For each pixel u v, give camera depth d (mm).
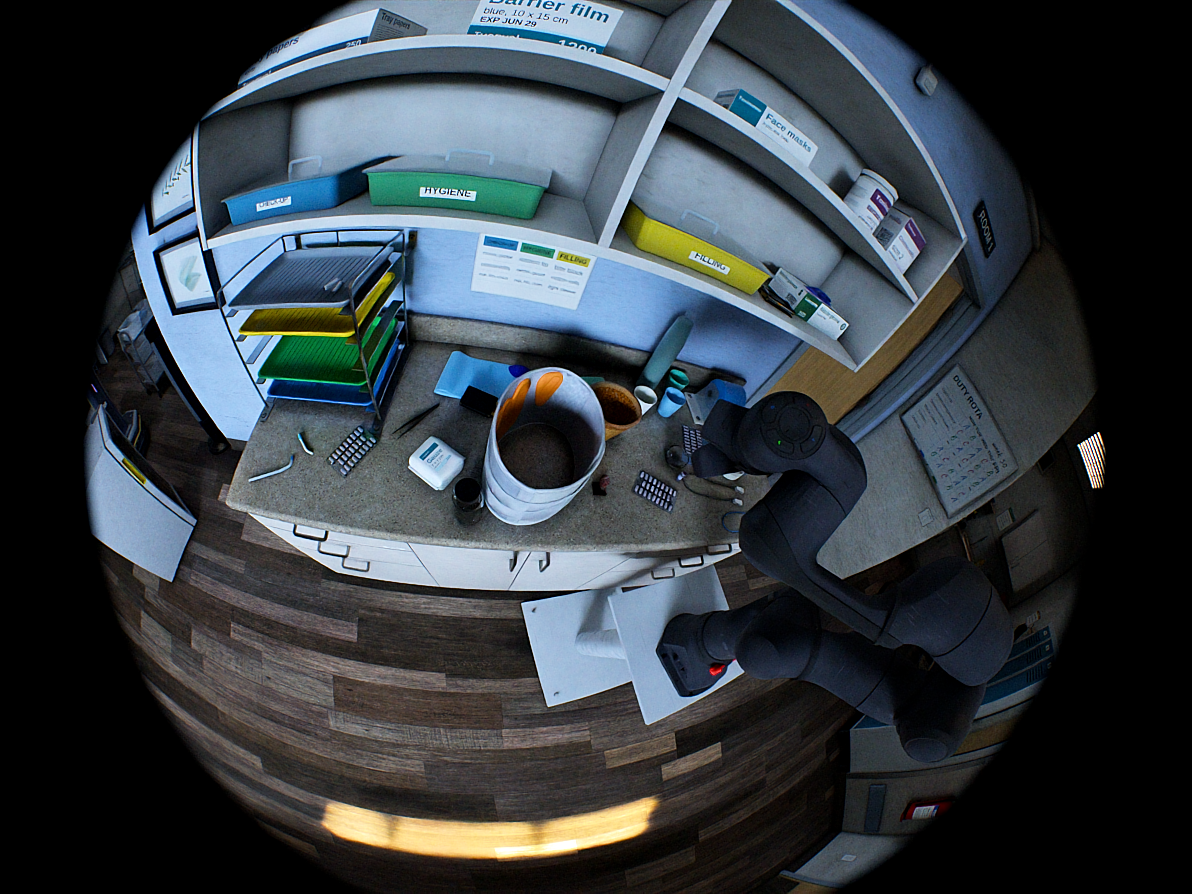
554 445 793
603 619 1409
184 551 612
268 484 459
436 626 1146
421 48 118
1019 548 1110
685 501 831
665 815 811
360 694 821
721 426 425
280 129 179
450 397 767
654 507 788
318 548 610
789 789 926
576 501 726
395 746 739
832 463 261
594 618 1399
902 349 1239
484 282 742
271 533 1000
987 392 794
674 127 431
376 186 292
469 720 946
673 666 619
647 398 942
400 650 1020
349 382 550
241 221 209
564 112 398
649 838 701
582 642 1208
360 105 255
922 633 157
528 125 414
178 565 545
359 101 245
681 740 1117
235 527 892
